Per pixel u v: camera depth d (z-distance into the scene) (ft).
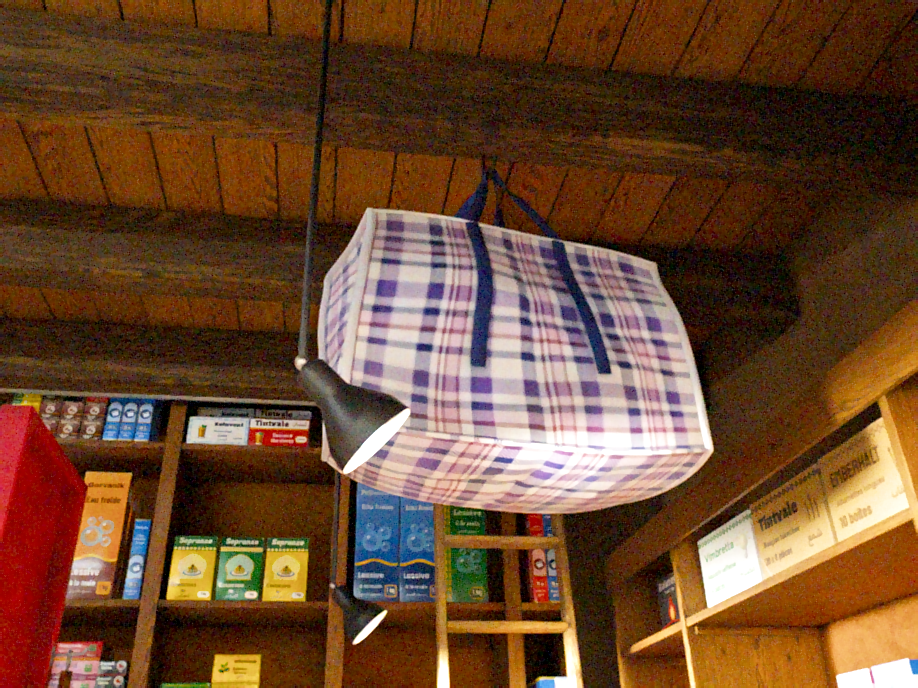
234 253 6.849
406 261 4.218
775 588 5.590
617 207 7.087
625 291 4.643
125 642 8.617
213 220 6.975
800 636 6.870
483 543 8.122
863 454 4.970
